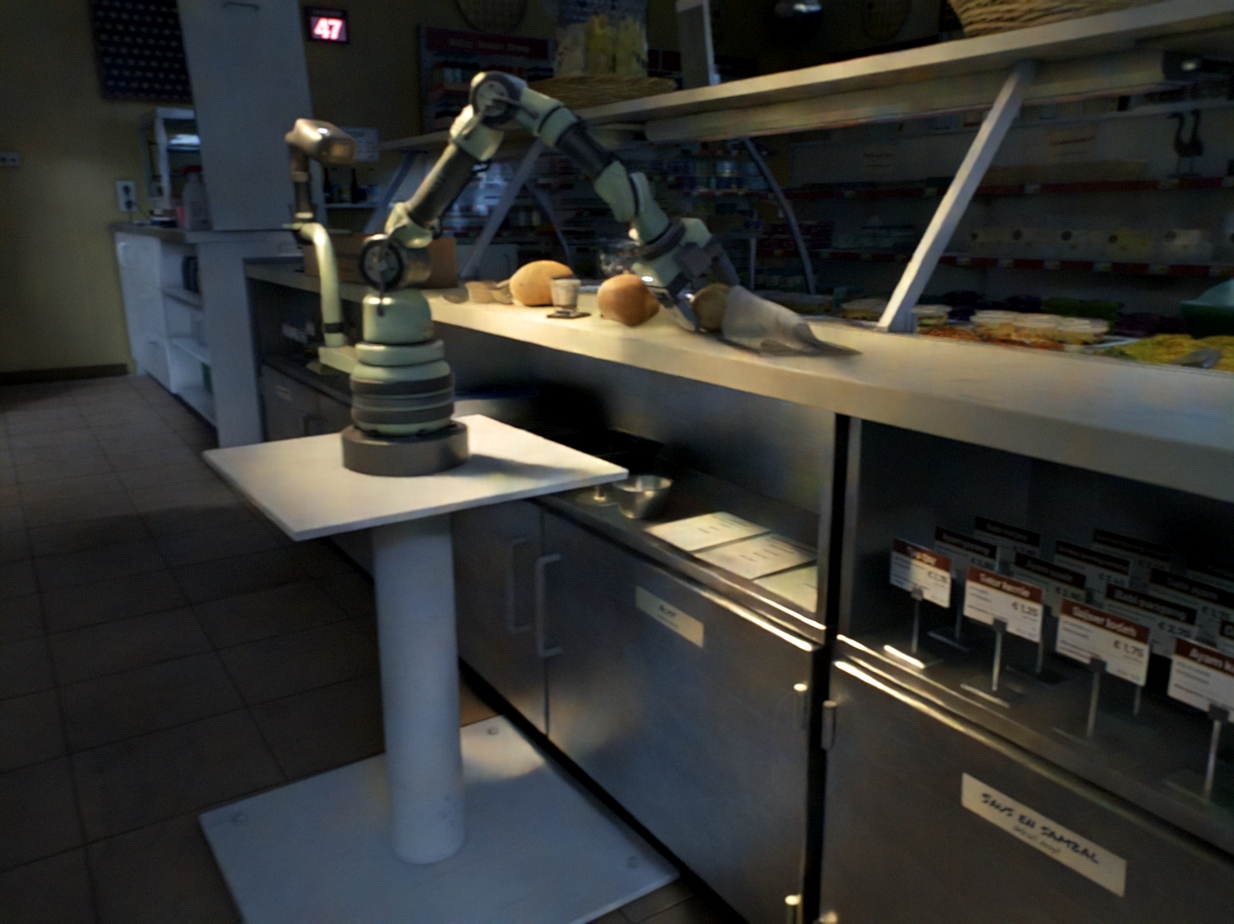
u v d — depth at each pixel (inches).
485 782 66.67
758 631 44.44
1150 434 27.83
